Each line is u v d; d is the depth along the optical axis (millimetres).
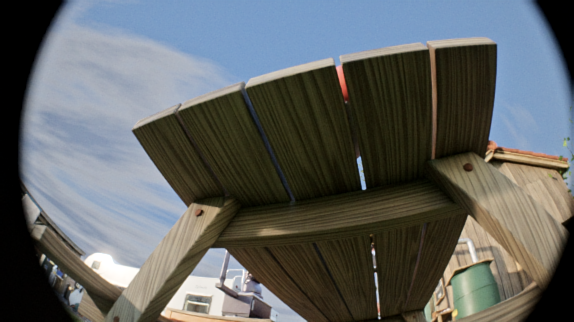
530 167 3099
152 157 489
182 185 538
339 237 476
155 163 500
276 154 465
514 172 3207
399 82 360
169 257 441
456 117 386
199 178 518
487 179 362
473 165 398
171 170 509
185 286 4046
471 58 314
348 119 415
